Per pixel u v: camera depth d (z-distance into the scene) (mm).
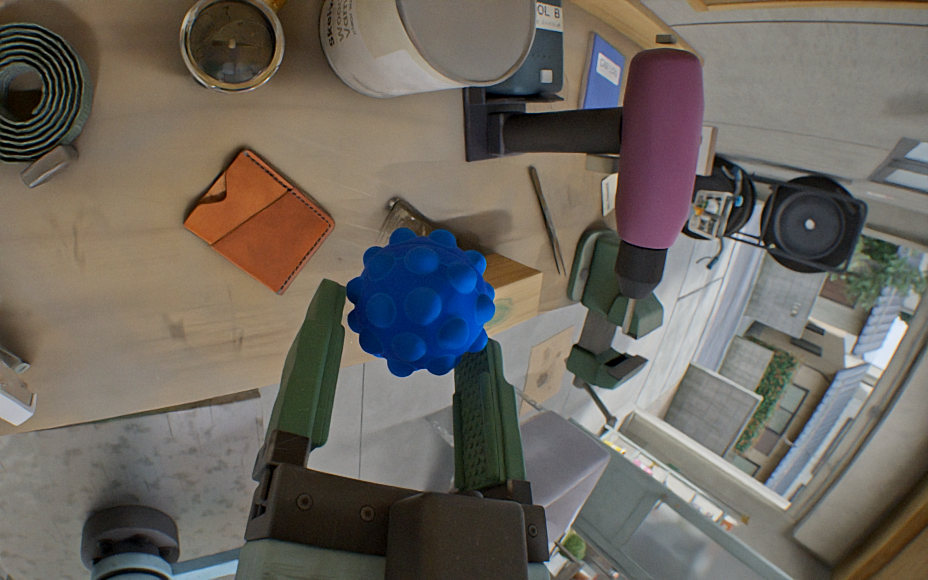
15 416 198
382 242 351
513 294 359
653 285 253
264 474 98
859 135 492
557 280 515
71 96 176
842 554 1673
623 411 3570
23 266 212
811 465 7712
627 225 244
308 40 251
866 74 258
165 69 215
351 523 88
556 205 454
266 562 74
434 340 143
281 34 214
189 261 274
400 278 144
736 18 283
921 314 1303
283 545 78
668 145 198
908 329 1378
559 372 2431
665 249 239
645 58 189
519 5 193
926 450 1174
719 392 4485
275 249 292
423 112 319
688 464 3154
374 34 196
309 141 283
